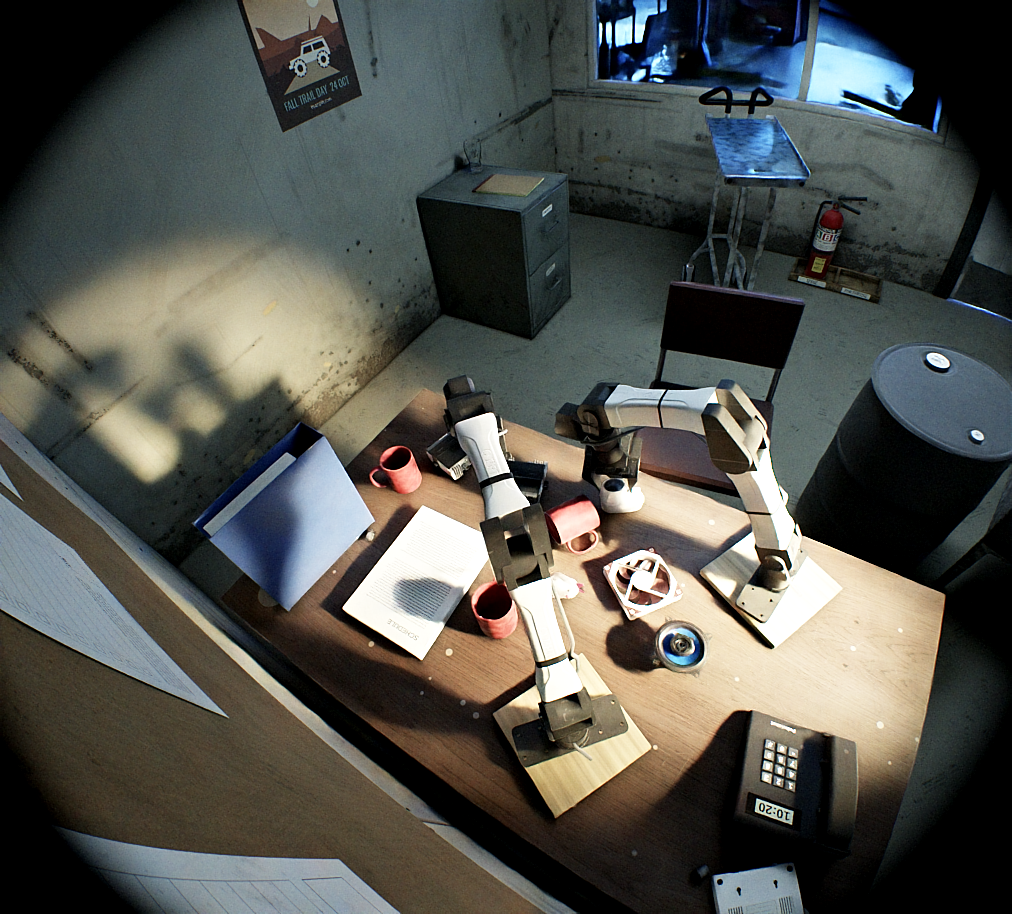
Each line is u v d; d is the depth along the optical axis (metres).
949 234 2.366
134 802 0.116
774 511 0.828
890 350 1.374
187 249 1.668
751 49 6.853
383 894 0.187
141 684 0.216
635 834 0.766
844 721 0.820
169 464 1.916
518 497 0.703
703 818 0.766
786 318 1.434
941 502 1.257
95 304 1.478
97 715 0.148
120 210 1.430
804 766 0.756
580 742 0.820
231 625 1.531
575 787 0.809
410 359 2.793
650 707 0.890
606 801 0.804
